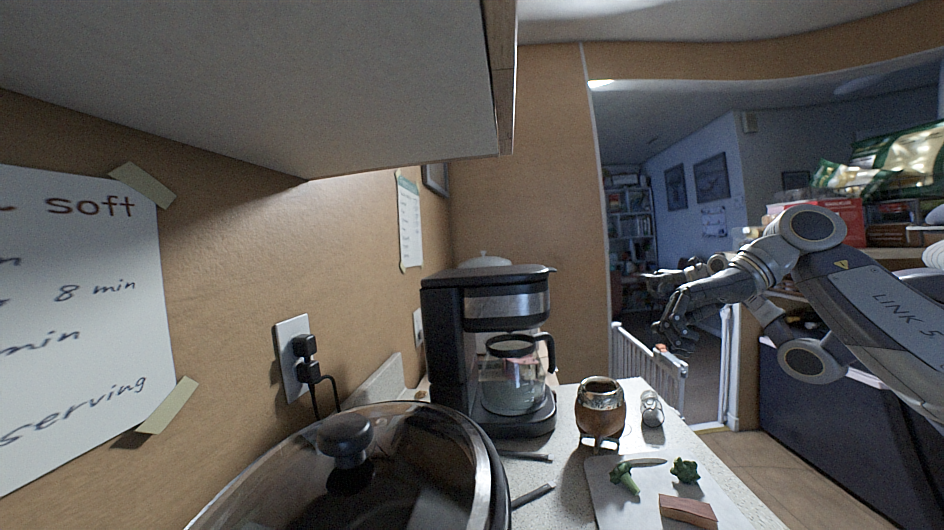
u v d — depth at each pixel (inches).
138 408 7.58
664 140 137.98
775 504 41.99
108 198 7.27
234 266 11.78
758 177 95.42
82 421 6.78
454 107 10.09
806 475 46.50
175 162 9.13
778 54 57.11
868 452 40.66
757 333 57.73
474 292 19.87
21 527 6.50
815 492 43.98
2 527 6.36
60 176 6.65
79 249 6.77
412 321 36.06
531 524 12.43
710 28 54.29
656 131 124.83
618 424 16.56
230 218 11.70
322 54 6.21
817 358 20.41
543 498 14.05
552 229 62.90
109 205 7.27
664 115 105.93
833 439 43.80
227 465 9.97
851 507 42.57
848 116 91.84
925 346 9.69
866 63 55.46
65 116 6.94
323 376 15.97
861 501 43.54
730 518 11.18
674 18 52.03
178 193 9.23
